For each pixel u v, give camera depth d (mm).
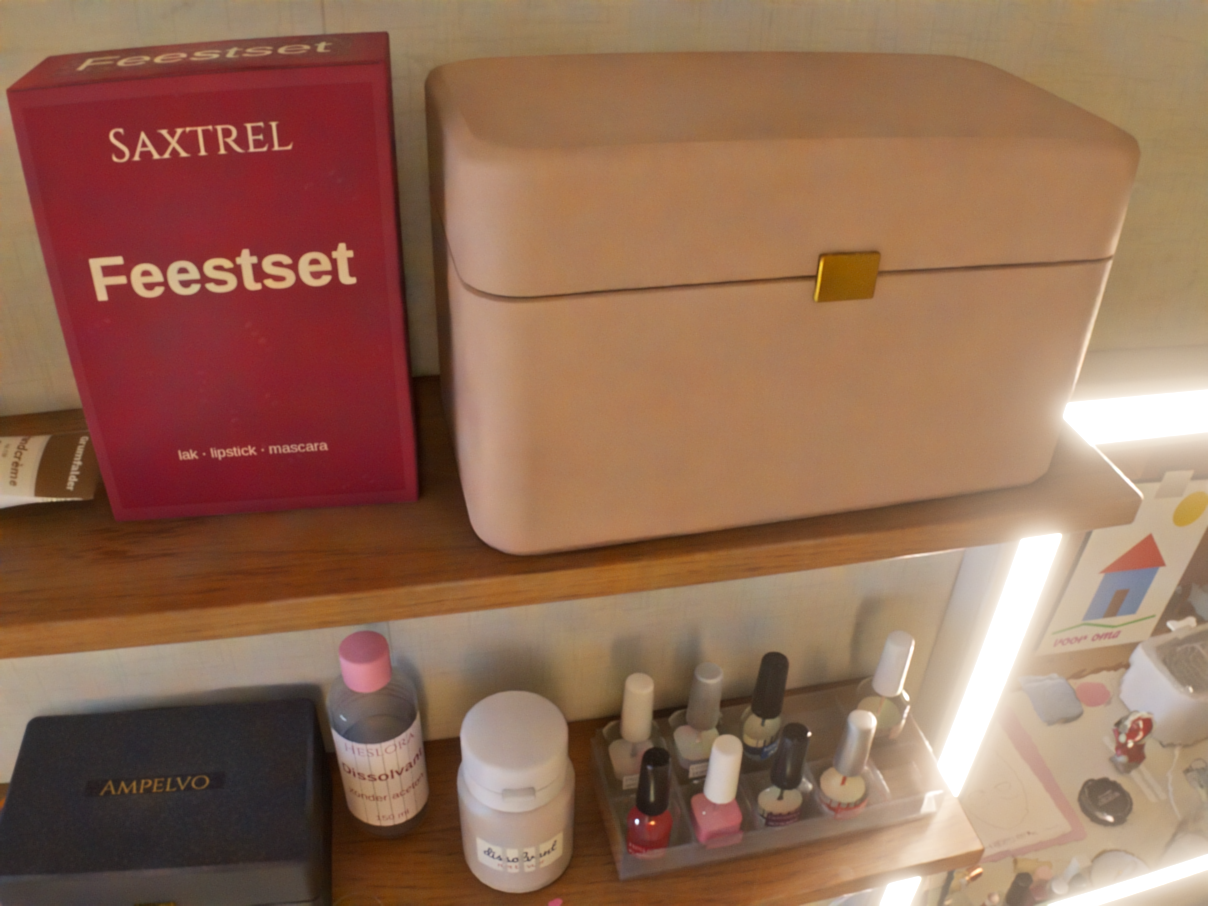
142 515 383
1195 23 449
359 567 367
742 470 370
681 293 322
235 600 350
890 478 390
